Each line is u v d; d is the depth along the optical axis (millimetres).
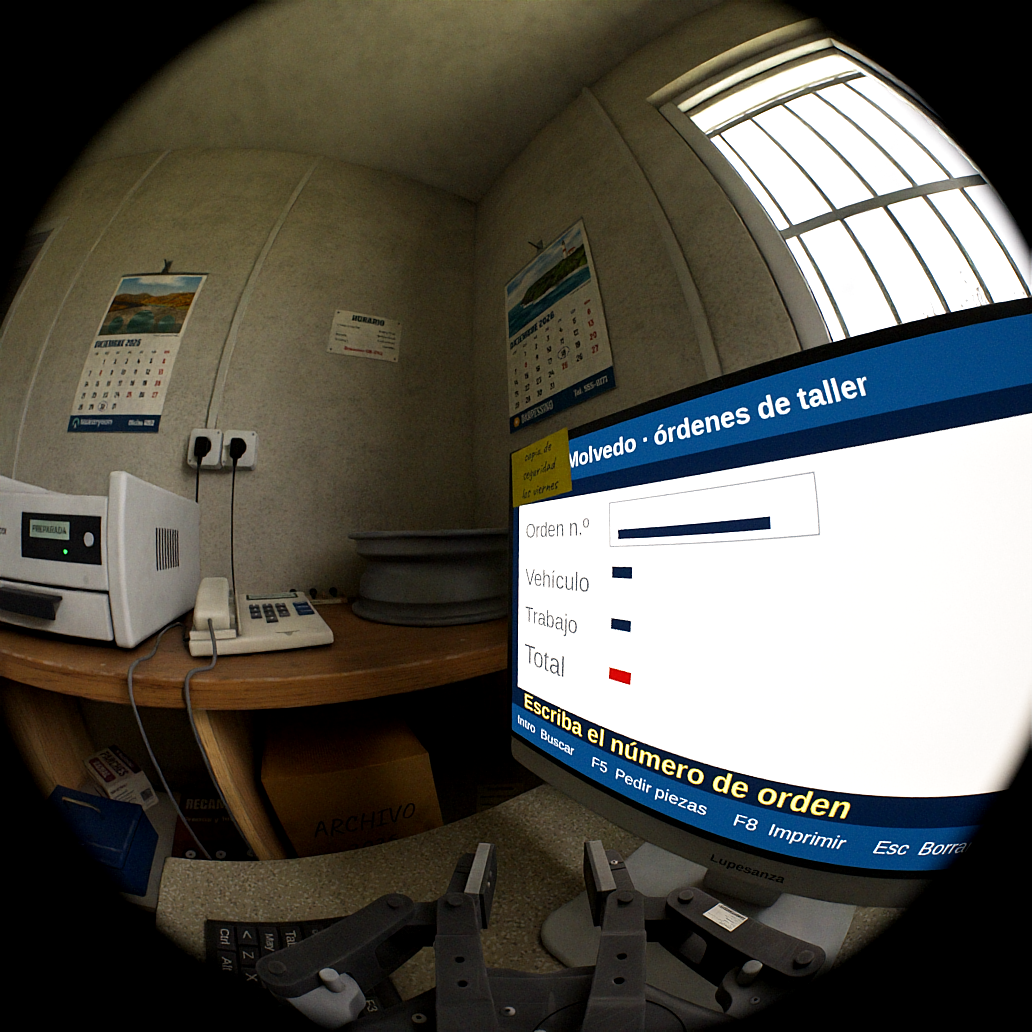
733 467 148
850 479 98
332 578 715
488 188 1039
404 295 896
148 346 426
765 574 129
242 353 606
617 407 565
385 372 848
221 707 196
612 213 543
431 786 376
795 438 121
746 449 142
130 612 187
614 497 211
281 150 577
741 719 122
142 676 148
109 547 174
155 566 268
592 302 598
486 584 551
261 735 393
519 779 614
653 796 147
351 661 316
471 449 987
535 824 246
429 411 919
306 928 63
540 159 750
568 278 653
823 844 56
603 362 581
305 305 709
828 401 106
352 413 786
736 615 138
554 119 683
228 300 568
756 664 123
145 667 164
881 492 85
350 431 780
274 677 240
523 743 257
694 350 438
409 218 917
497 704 793
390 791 340
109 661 136
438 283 972
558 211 685
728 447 151
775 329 330
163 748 327
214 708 191
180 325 482
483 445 941
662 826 138
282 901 85
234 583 514
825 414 108
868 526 90
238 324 584
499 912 128
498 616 534
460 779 610
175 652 223
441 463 925
